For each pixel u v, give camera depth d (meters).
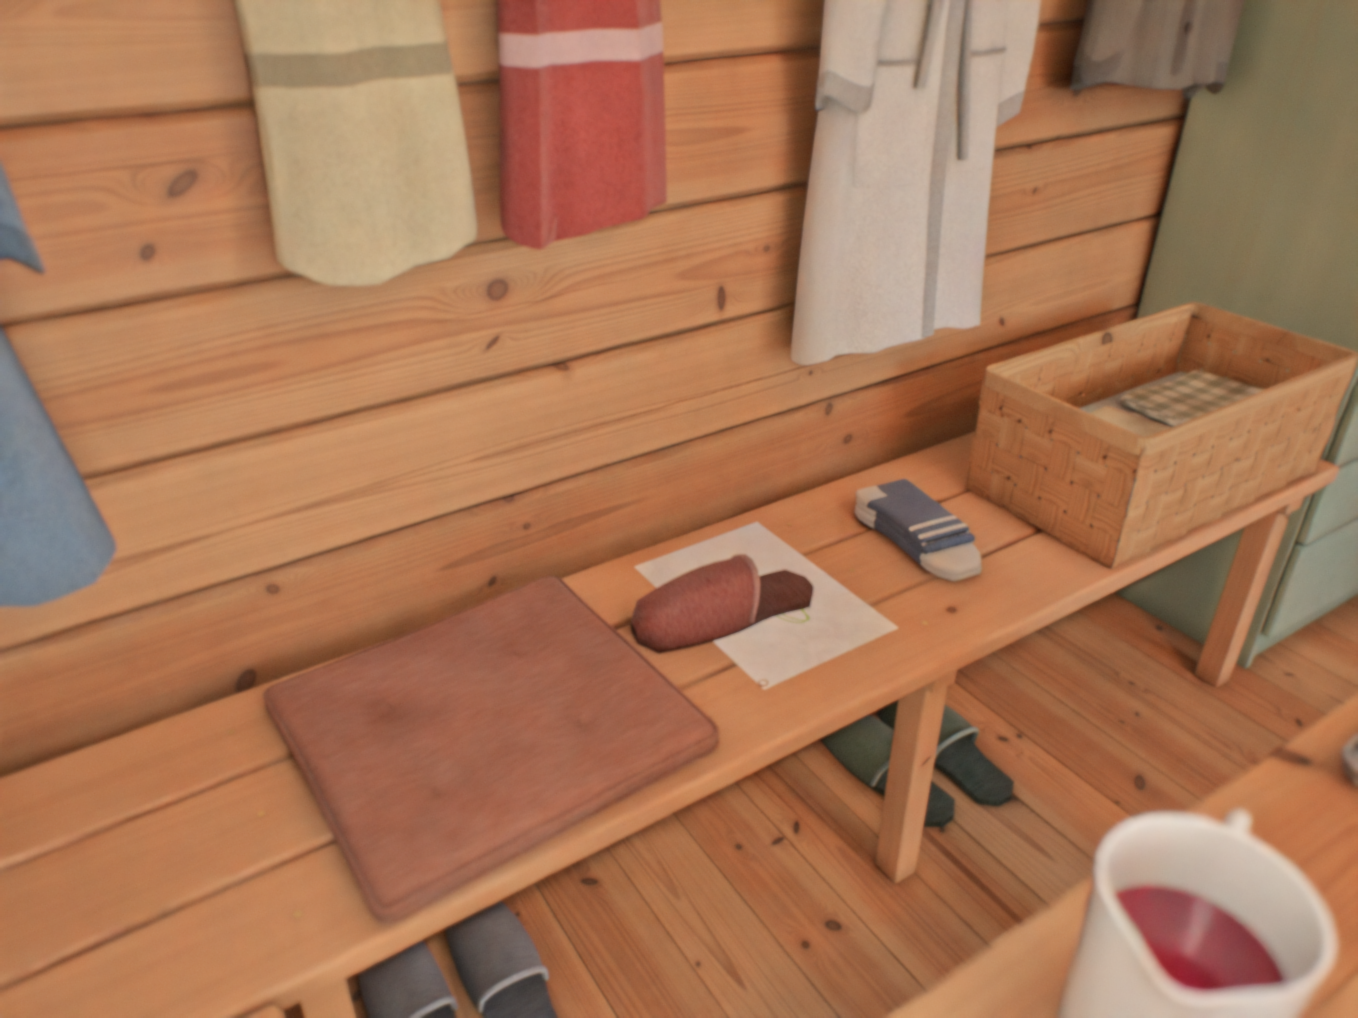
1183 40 1.440
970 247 1.373
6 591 0.895
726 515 1.517
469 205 0.995
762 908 1.437
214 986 0.855
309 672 1.160
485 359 1.180
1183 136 1.684
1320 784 0.763
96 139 0.881
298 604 1.188
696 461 1.435
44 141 0.862
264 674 1.205
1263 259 1.631
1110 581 1.352
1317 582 1.820
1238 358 1.642
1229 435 1.379
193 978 0.861
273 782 1.050
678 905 1.442
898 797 1.396
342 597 1.217
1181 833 0.556
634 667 1.149
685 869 1.495
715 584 1.239
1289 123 1.542
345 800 0.987
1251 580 1.705
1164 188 1.752
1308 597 1.829
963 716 1.768
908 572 1.364
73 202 0.892
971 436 1.703
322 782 1.011
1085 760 1.677
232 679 1.185
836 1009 1.307
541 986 1.324
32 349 0.925
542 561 1.361
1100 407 1.588
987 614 1.284
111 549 0.966
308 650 1.224
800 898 1.451
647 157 1.064
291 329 1.043
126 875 0.952
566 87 1.002
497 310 1.161
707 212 1.260
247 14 0.844
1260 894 0.542
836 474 1.613
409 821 0.963
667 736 1.055
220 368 1.022
